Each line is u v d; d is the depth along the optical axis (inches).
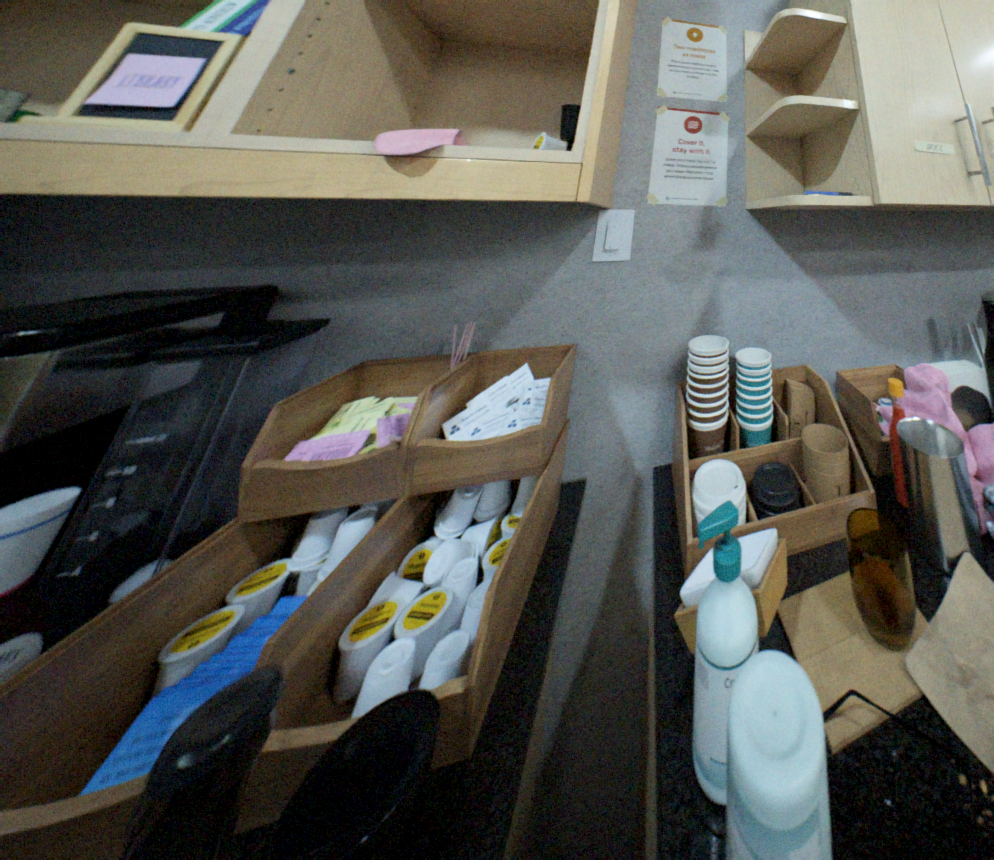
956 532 18.02
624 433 25.72
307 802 8.85
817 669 13.85
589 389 26.03
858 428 26.72
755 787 7.26
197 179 15.18
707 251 31.97
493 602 12.64
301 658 12.12
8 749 10.05
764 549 15.43
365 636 13.50
